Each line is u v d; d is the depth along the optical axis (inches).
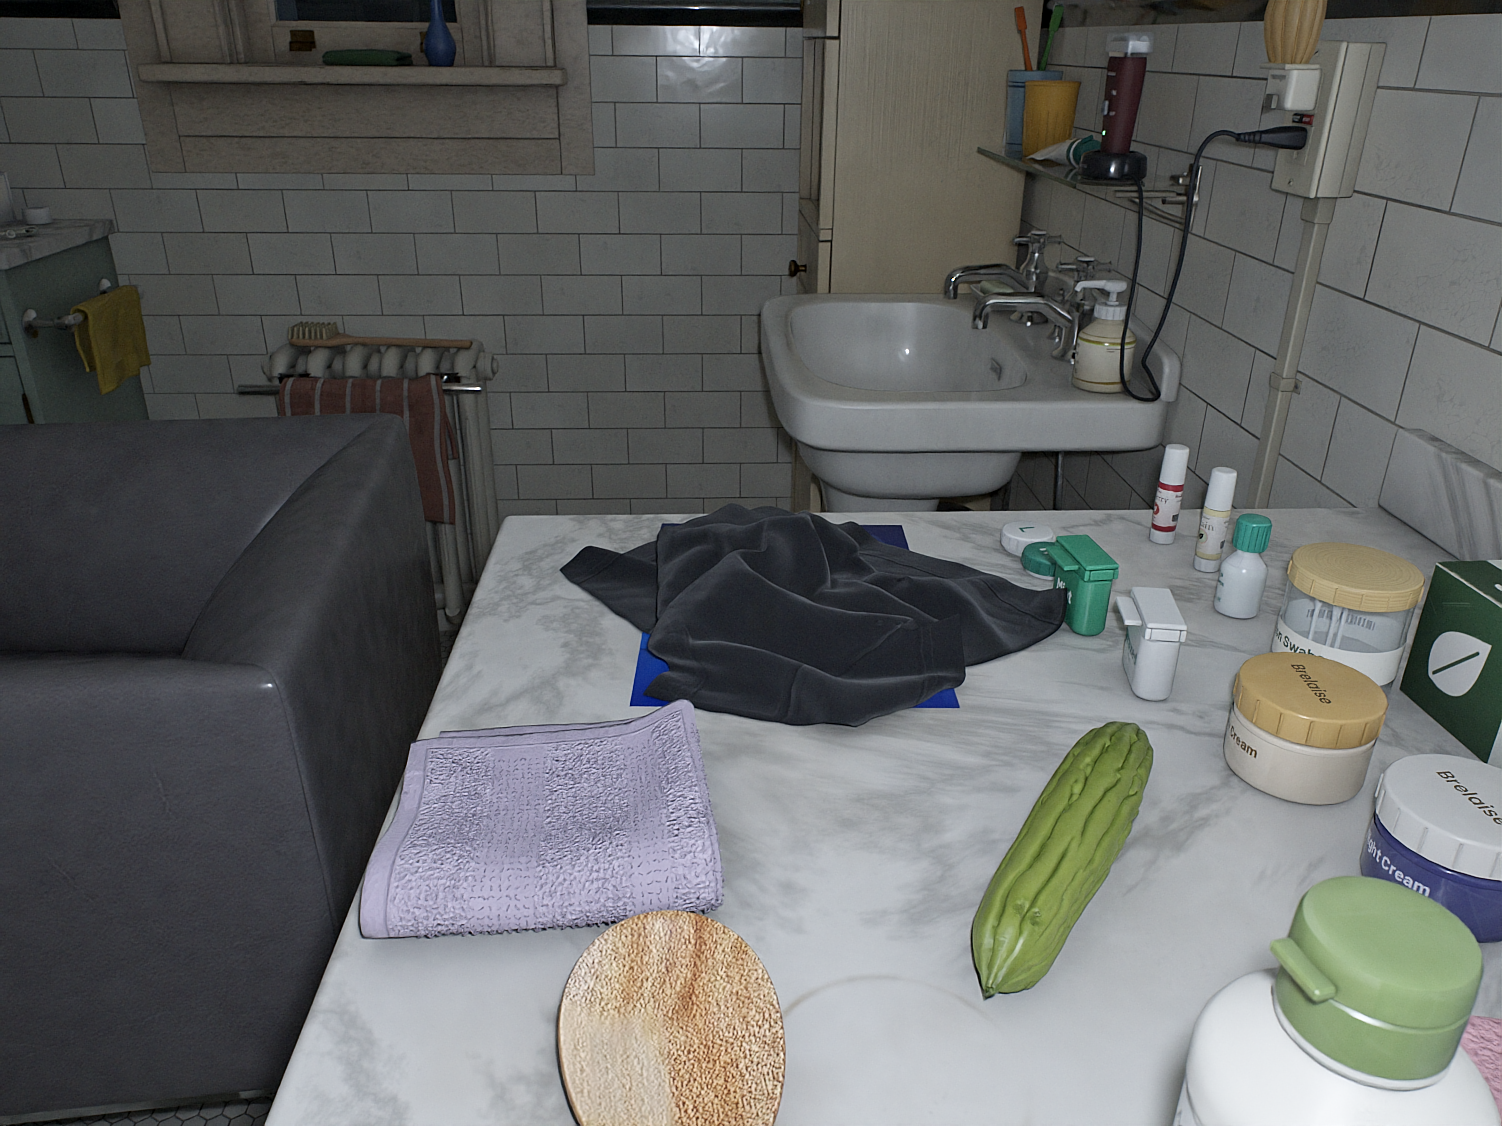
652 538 30.01
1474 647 21.11
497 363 81.40
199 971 37.37
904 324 66.01
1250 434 41.75
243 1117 52.58
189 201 80.33
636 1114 13.64
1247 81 41.67
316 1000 15.57
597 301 84.78
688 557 26.24
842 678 23.18
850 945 16.58
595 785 18.77
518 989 15.74
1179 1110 9.76
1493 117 28.87
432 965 16.13
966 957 16.38
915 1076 14.49
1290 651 23.02
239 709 33.86
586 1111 13.31
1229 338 43.31
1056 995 15.75
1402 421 32.74
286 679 34.46
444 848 16.73
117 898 35.68
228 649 36.75
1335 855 18.54
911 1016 15.38
